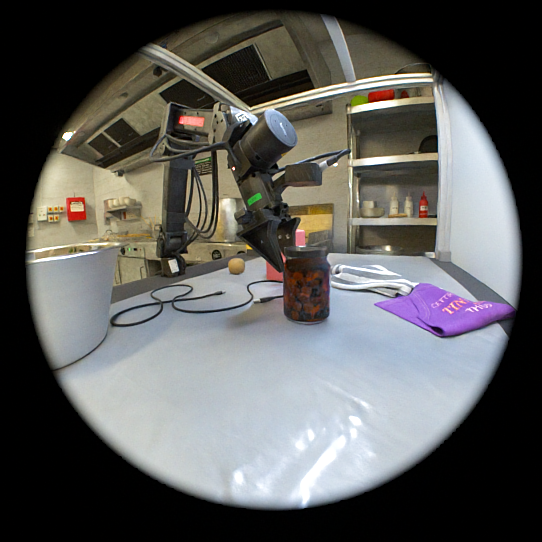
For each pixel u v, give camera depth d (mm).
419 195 1692
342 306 377
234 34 1310
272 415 162
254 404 174
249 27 1246
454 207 682
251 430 149
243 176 330
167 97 1918
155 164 3151
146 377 205
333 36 537
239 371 217
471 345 228
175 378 204
